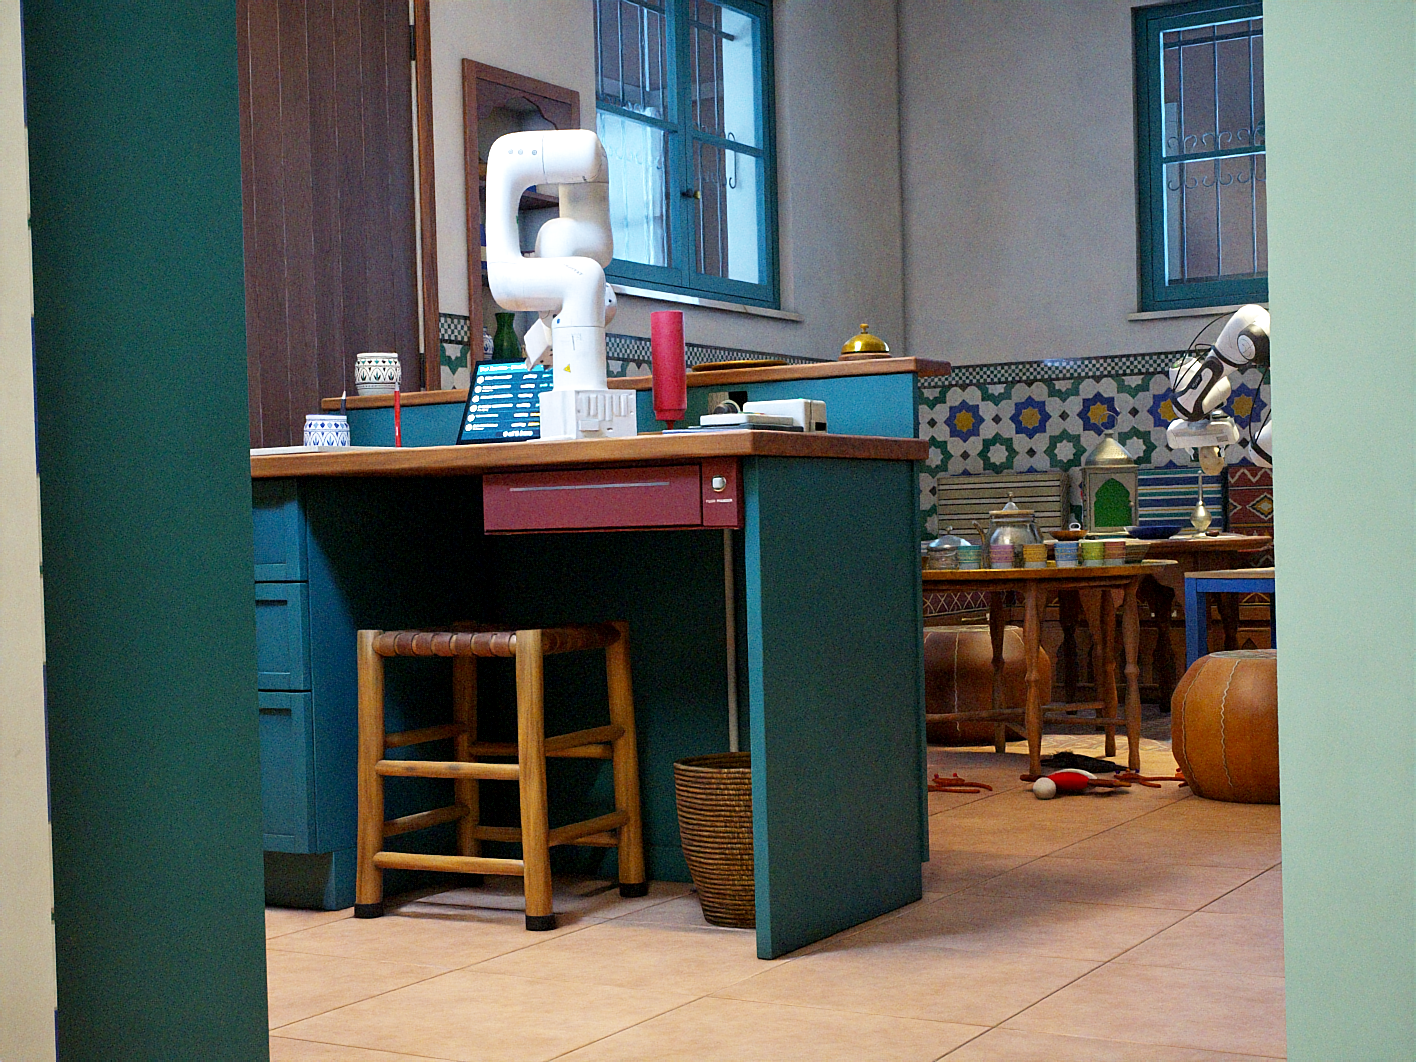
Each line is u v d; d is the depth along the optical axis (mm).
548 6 5816
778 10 7057
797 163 7097
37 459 1525
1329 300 702
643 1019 2595
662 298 6272
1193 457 6012
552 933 3163
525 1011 2654
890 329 7718
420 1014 2653
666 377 3216
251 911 1858
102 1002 1705
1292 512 711
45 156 1668
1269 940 2975
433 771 3275
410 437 3881
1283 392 711
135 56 1754
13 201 1510
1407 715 693
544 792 3195
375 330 5144
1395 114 690
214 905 1818
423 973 2899
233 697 1843
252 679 1864
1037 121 7545
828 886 3082
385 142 5190
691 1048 2444
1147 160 7393
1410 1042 696
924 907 3295
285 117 4872
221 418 1836
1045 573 4769
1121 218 7396
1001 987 2719
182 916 1784
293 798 3364
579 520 3049
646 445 2961
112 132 1730
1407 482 691
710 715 3563
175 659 1782
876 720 3232
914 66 7785
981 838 3990
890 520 3288
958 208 7711
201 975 1803
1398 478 693
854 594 3173
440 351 5361
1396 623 694
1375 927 700
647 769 3631
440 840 3640
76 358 1692
